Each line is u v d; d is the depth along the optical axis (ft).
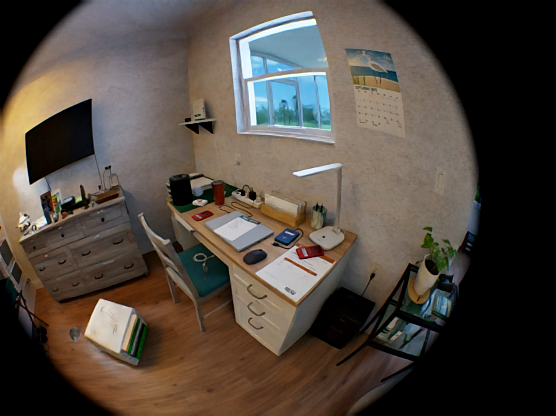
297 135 3.643
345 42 1.667
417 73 0.811
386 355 1.460
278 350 2.625
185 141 6.657
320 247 2.620
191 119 6.487
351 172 2.686
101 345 1.995
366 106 2.017
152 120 5.668
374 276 2.538
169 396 1.643
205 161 6.492
